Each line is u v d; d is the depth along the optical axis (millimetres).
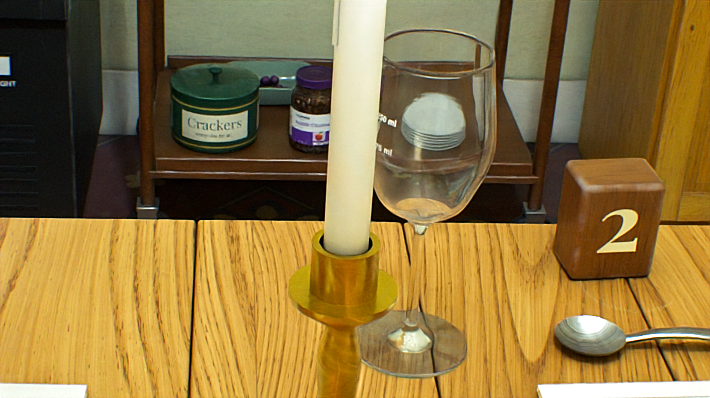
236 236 982
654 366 871
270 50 2718
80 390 805
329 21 2699
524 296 935
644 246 951
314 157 2359
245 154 2353
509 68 2779
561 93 2805
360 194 616
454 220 2542
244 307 902
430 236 999
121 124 2757
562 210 963
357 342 662
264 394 821
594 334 894
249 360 850
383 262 963
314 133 2344
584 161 953
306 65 2615
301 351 862
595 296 941
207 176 2291
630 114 2478
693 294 950
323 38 2715
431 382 841
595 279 960
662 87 2321
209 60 2652
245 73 2389
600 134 2672
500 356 871
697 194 2405
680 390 841
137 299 903
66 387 807
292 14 2685
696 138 2352
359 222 623
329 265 628
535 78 2795
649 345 892
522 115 2822
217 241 975
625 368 867
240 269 943
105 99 2728
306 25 2699
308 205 2559
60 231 974
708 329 888
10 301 892
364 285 635
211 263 948
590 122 2746
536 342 887
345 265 626
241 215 2511
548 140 2314
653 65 2350
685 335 880
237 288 922
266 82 2536
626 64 2507
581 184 927
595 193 922
